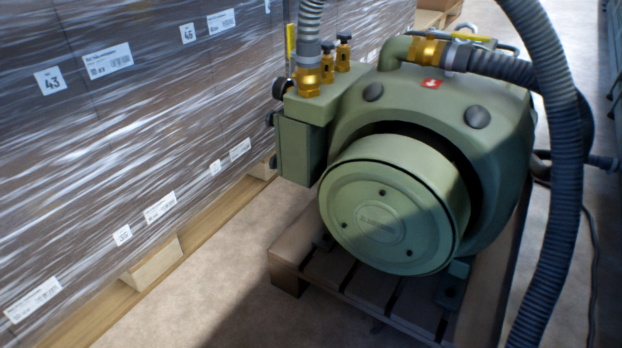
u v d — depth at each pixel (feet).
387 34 5.896
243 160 3.636
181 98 2.738
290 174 2.806
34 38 1.816
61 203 2.173
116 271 2.712
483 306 2.477
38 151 1.996
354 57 5.070
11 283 2.092
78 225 2.339
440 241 1.954
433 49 2.140
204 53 2.765
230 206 3.856
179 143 2.830
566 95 1.750
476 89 2.095
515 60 1.976
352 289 2.589
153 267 3.033
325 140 2.730
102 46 2.115
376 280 2.649
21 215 2.004
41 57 1.868
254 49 3.280
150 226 2.841
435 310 2.455
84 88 2.082
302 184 2.792
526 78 1.962
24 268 2.129
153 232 2.922
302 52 2.205
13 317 2.162
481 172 2.036
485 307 2.471
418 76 2.224
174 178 2.934
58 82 1.972
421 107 2.073
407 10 6.321
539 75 1.796
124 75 2.288
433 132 2.341
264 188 4.183
